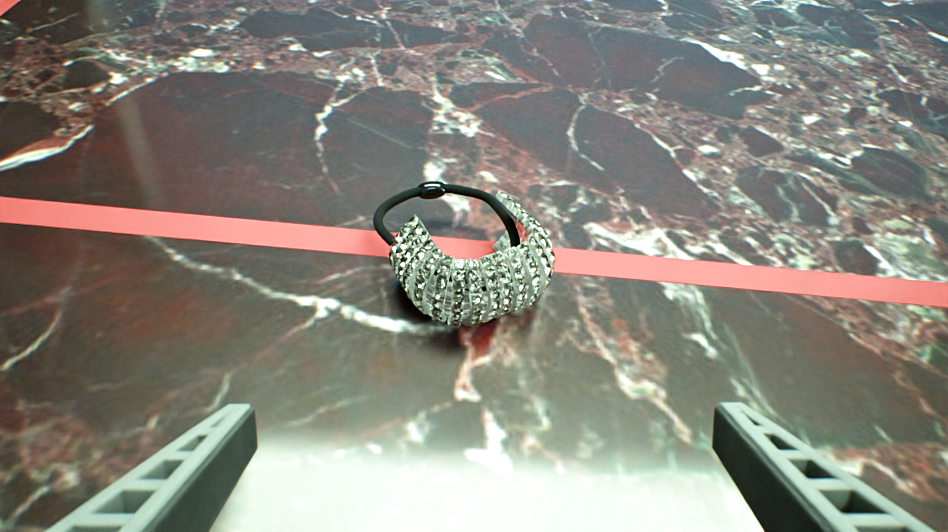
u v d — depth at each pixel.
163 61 0.398
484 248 0.303
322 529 0.205
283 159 0.338
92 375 0.237
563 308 0.280
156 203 0.306
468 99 0.396
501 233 0.311
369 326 0.264
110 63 0.391
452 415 0.238
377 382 0.246
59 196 0.304
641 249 0.311
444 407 0.240
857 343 0.280
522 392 0.248
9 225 0.288
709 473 0.230
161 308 0.262
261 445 0.223
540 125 0.382
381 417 0.235
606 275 0.296
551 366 0.258
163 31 0.424
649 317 0.281
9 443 0.216
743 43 0.484
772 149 0.384
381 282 0.282
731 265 0.308
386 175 0.336
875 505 0.094
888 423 0.251
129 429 0.224
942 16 0.555
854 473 0.235
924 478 0.236
